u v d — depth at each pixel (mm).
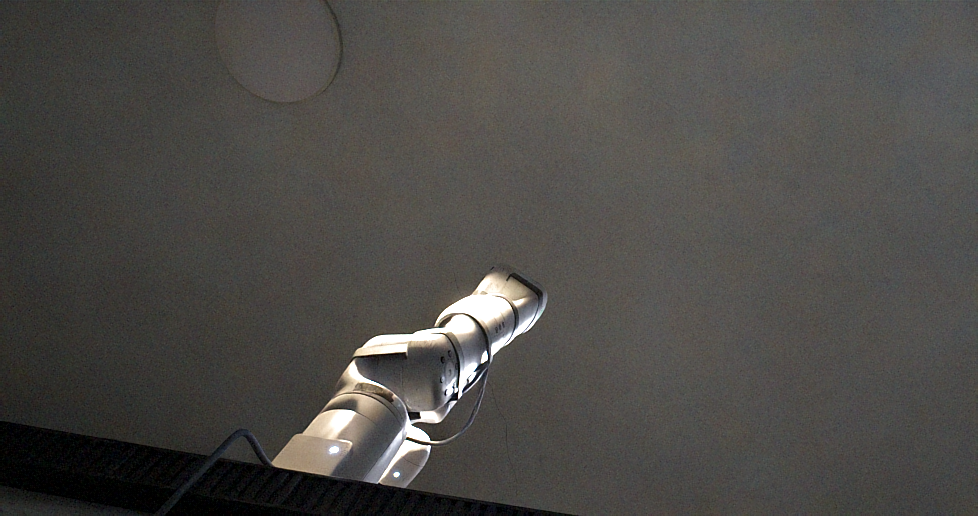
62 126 2820
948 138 2334
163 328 3076
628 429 2888
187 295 2999
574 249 2663
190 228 2886
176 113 2724
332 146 2672
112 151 2823
